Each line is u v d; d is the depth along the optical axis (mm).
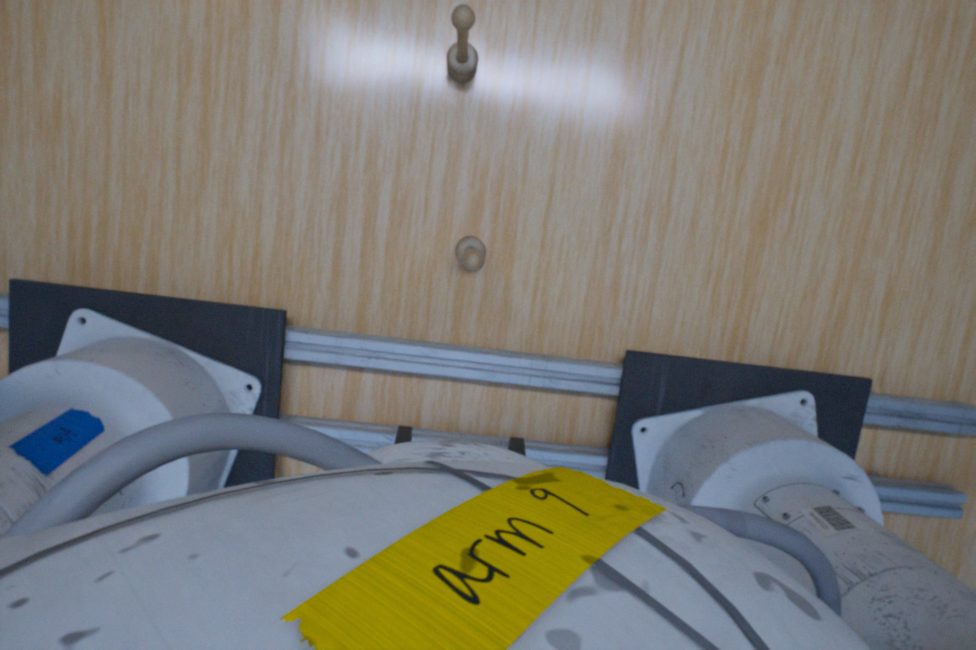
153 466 62
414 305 439
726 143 430
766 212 439
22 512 252
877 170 438
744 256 444
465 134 422
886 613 249
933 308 456
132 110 410
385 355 427
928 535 486
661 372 428
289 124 416
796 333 455
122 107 410
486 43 413
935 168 439
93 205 419
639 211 435
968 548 490
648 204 435
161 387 351
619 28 415
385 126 419
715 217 438
